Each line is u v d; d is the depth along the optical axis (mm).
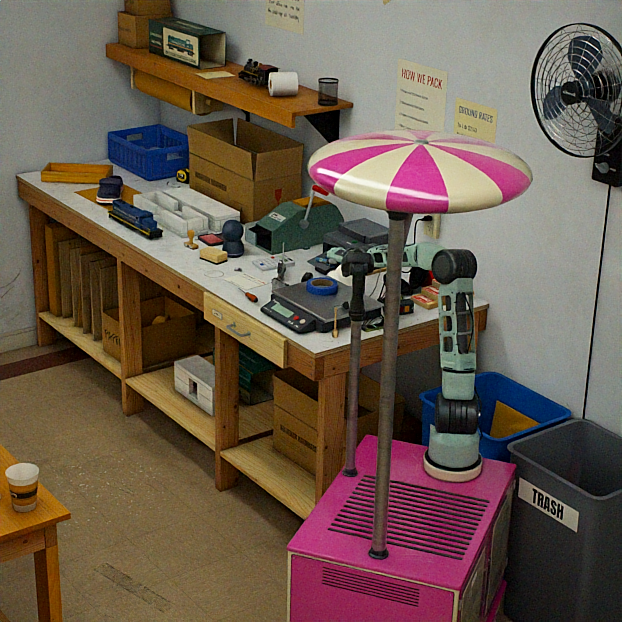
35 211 6080
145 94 6293
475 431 4004
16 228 6120
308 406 4797
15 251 6158
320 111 5004
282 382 4895
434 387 5066
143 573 4601
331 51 5134
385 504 3575
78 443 5468
